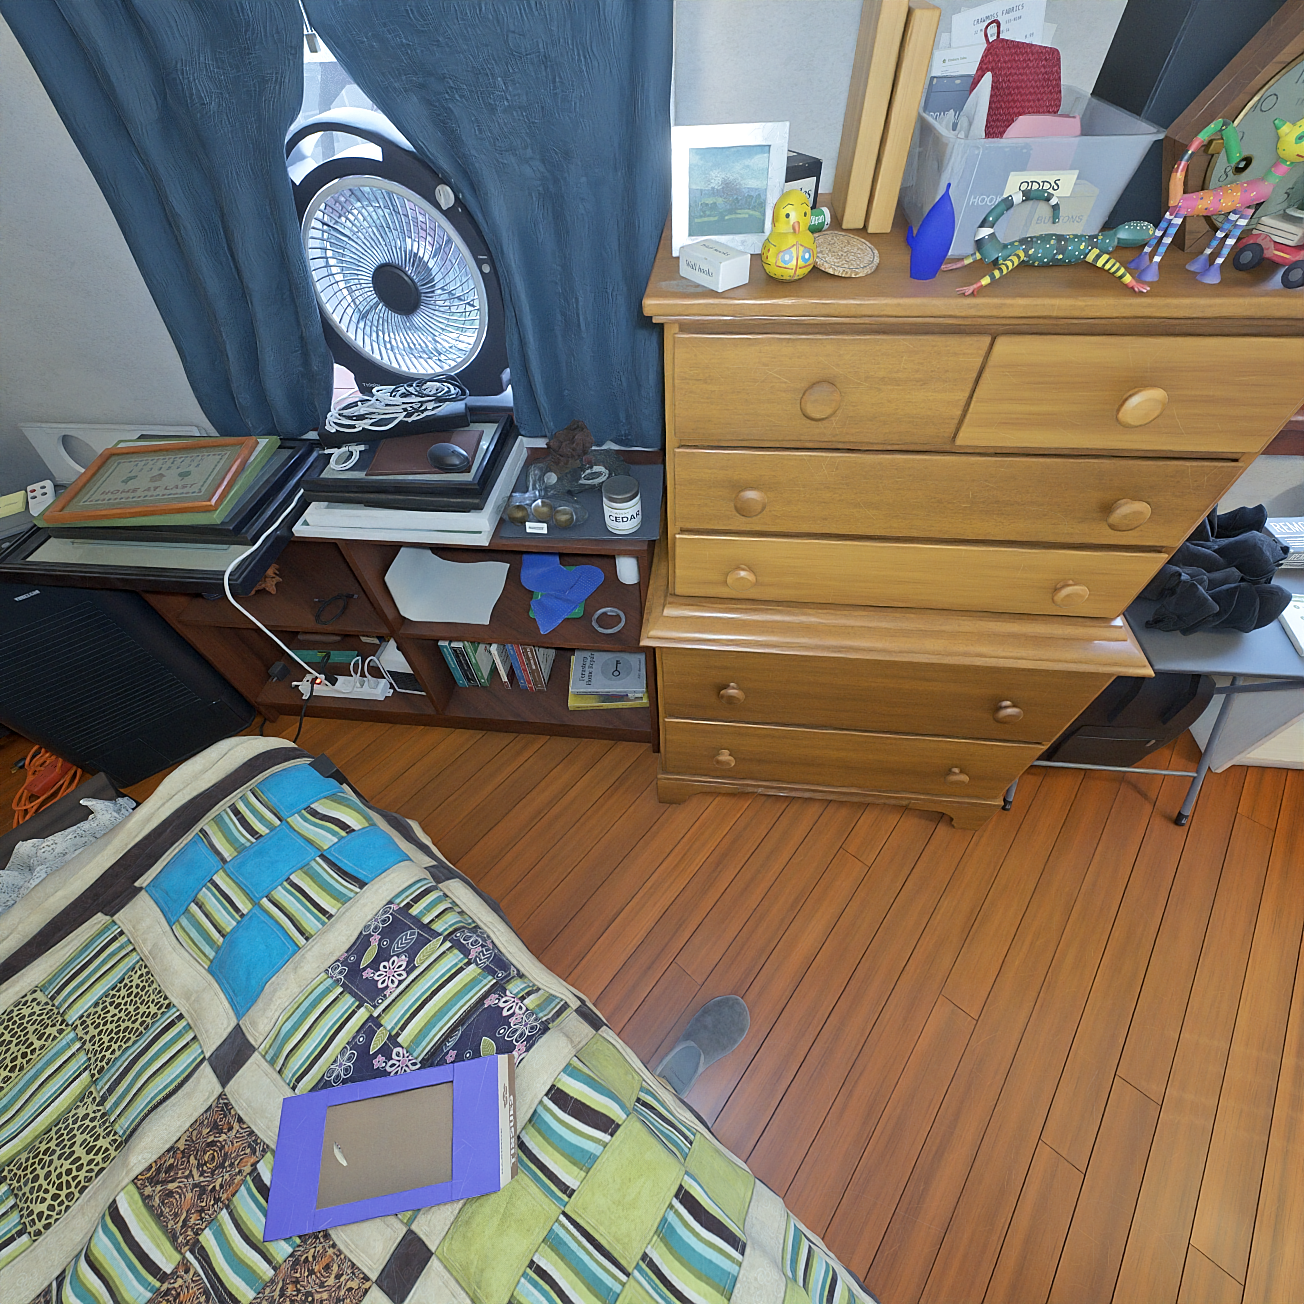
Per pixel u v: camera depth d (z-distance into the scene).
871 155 0.732
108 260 1.256
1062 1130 1.153
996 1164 1.126
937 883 1.456
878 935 1.387
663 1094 0.859
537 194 1.022
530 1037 0.778
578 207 1.013
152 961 0.844
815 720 1.227
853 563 0.965
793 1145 1.155
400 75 0.919
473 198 1.020
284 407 1.306
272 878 0.897
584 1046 0.853
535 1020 0.805
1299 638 1.046
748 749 1.350
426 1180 0.675
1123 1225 1.067
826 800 1.604
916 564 0.952
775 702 1.193
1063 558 0.911
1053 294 0.635
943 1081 1.209
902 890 1.449
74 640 1.337
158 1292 0.634
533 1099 0.726
